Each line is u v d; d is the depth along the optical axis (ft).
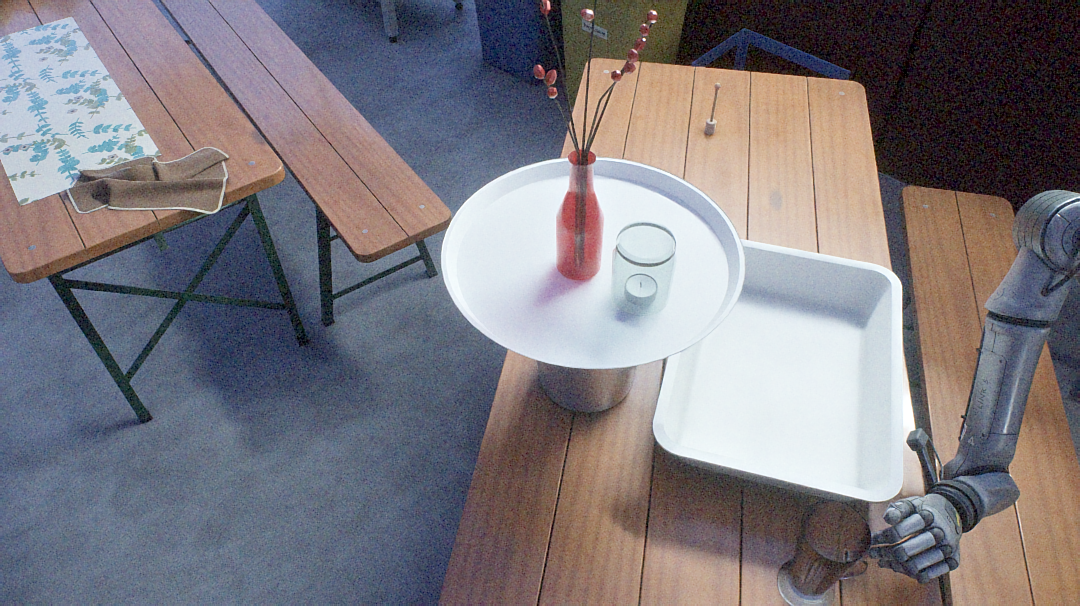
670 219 3.555
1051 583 4.253
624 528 3.420
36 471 6.517
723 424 3.754
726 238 3.431
